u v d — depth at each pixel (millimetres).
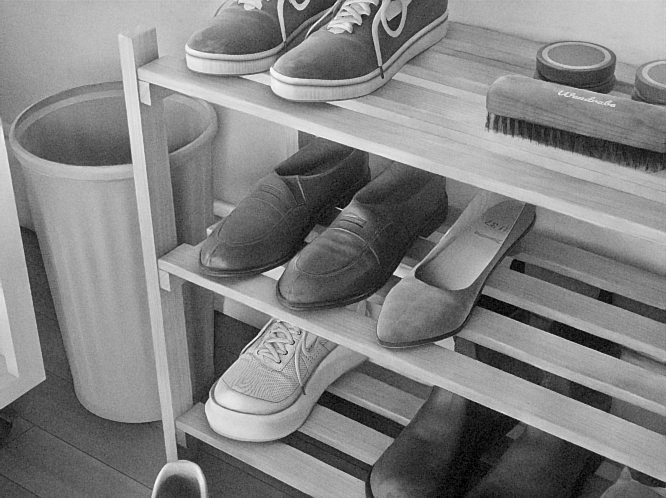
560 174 969
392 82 1124
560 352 1123
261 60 1133
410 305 1142
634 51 1170
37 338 1425
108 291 1391
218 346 1635
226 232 1248
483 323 1164
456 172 984
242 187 1590
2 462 1448
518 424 1381
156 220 1254
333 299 1181
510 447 1235
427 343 1132
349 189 1342
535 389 1079
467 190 1366
